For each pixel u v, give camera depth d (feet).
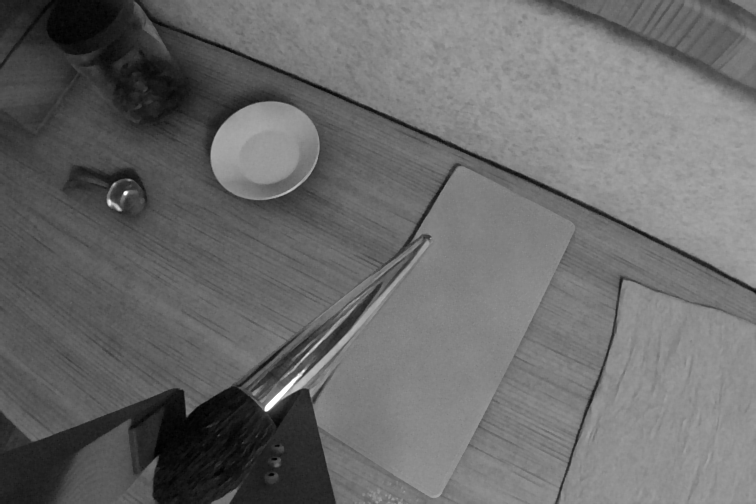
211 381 1.206
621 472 1.097
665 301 1.231
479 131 1.367
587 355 1.200
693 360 1.178
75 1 1.120
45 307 1.282
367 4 1.102
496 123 1.289
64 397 1.196
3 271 1.323
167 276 1.304
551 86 1.047
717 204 1.089
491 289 1.252
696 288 1.247
